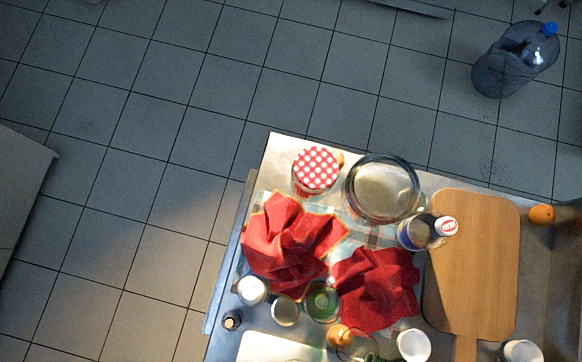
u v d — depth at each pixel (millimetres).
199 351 1621
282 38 1980
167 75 1922
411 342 795
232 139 1846
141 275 1691
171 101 1889
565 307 765
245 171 1810
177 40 1970
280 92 1908
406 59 1962
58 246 1716
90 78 1913
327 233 849
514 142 1863
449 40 1992
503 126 1882
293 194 872
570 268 779
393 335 803
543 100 1918
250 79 1923
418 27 2008
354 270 800
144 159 1817
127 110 1875
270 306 814
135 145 1833
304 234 826
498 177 1819
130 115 1869
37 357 1607
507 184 1812
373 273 792
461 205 853
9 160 1478
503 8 2043
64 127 1850
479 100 1913
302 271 821
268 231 845
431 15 1981
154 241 1727
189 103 1888
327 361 772
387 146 1849
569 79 1948
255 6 2024
